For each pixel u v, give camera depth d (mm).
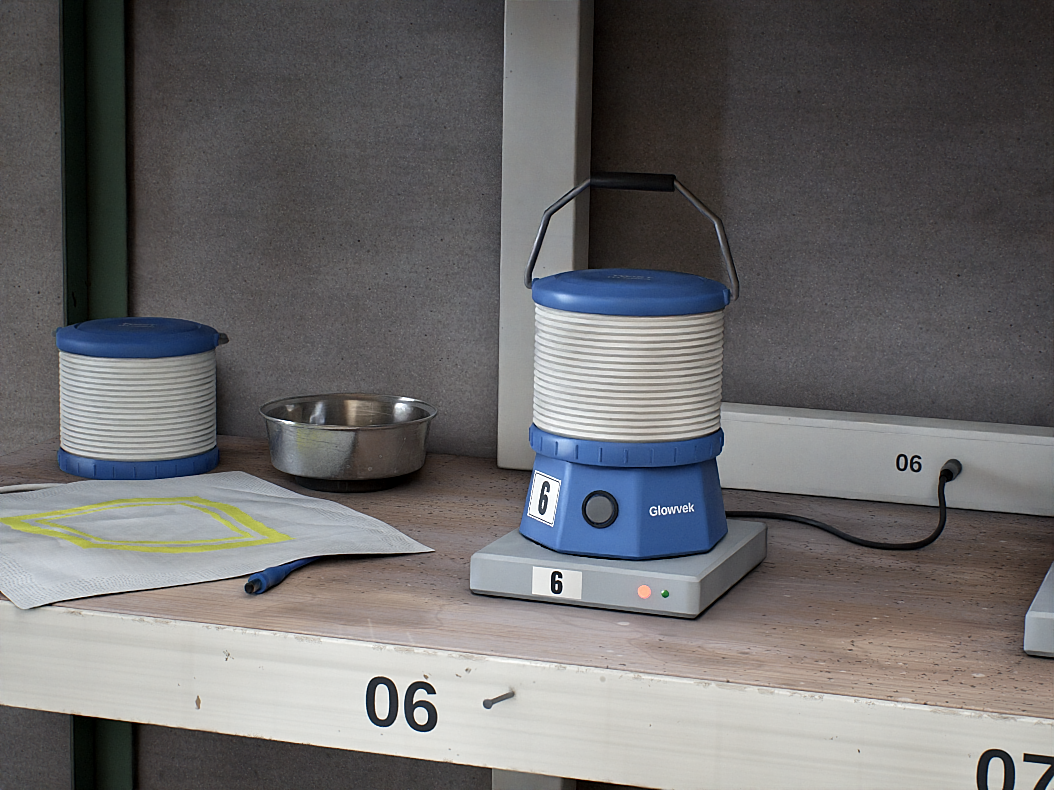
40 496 1313
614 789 1465
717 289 1125
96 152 1497
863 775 990
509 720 1037
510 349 1398
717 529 1147
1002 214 1338
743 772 1007
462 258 1441
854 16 1345
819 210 1370
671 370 1109
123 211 1497
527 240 1384
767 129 1371
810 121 1362
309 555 1177
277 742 1533
